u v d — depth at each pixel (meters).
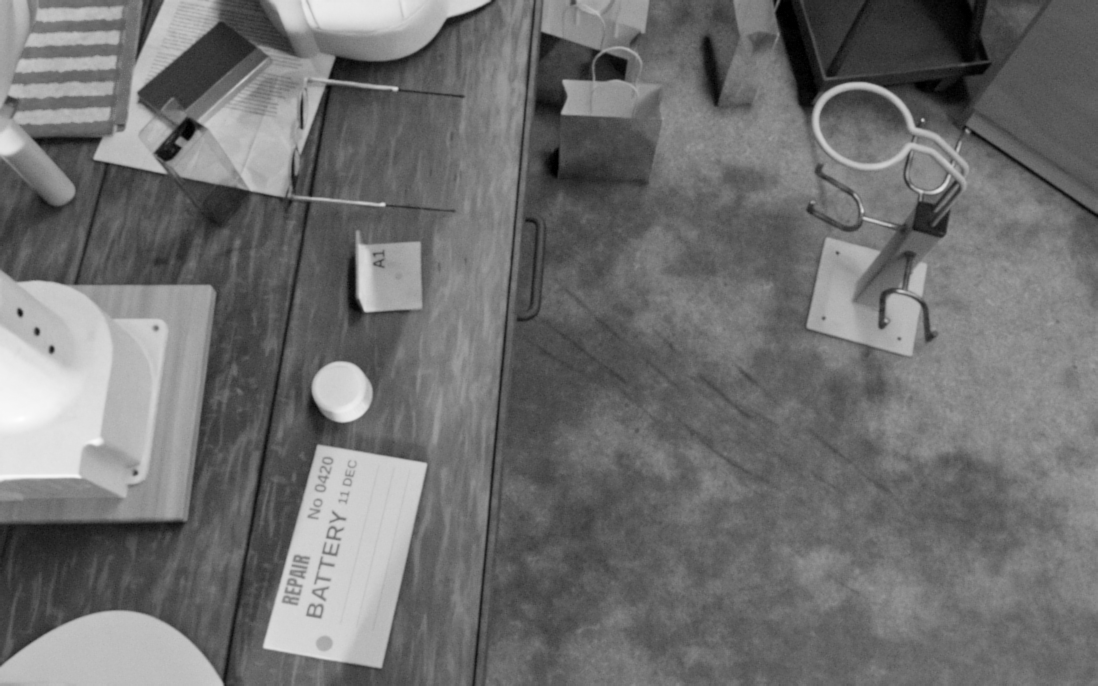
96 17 0.822
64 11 0.823
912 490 1.628
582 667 1.512
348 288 0.750
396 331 0.739
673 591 1.557
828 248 1.778
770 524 1.600
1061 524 1.615
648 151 1.718
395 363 0.729
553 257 1.762
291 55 0.823
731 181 1.830
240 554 0.677
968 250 1.793
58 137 0.790
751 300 1.744
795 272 1.766
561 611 1.541
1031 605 1.566
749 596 1.558
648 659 1.519
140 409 0.672
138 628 0.651
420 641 0.659
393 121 0.805
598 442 1.641
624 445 1.641
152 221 0.765
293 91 0.811
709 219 1.800
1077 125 1.689
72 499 0.670
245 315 0.740
